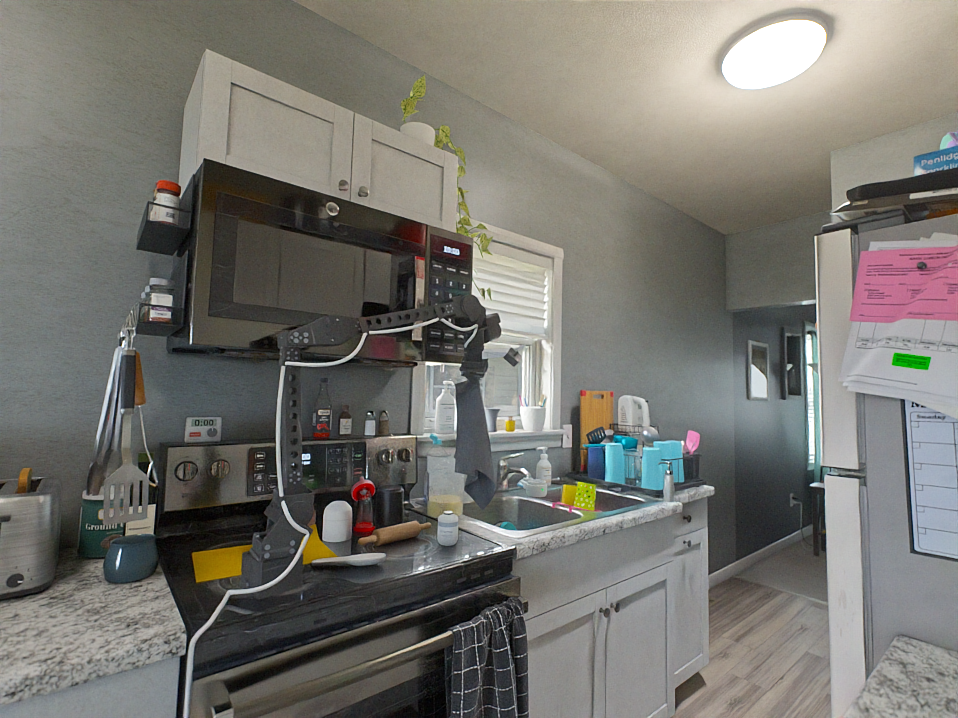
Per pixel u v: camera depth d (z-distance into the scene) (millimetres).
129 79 1295
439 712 1321
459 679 1009
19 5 1158
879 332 901
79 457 1195
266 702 786
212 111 1129
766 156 2532
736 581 3450
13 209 1137
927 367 832
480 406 1362
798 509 4569
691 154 2532
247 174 1079
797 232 3358
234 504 1293
